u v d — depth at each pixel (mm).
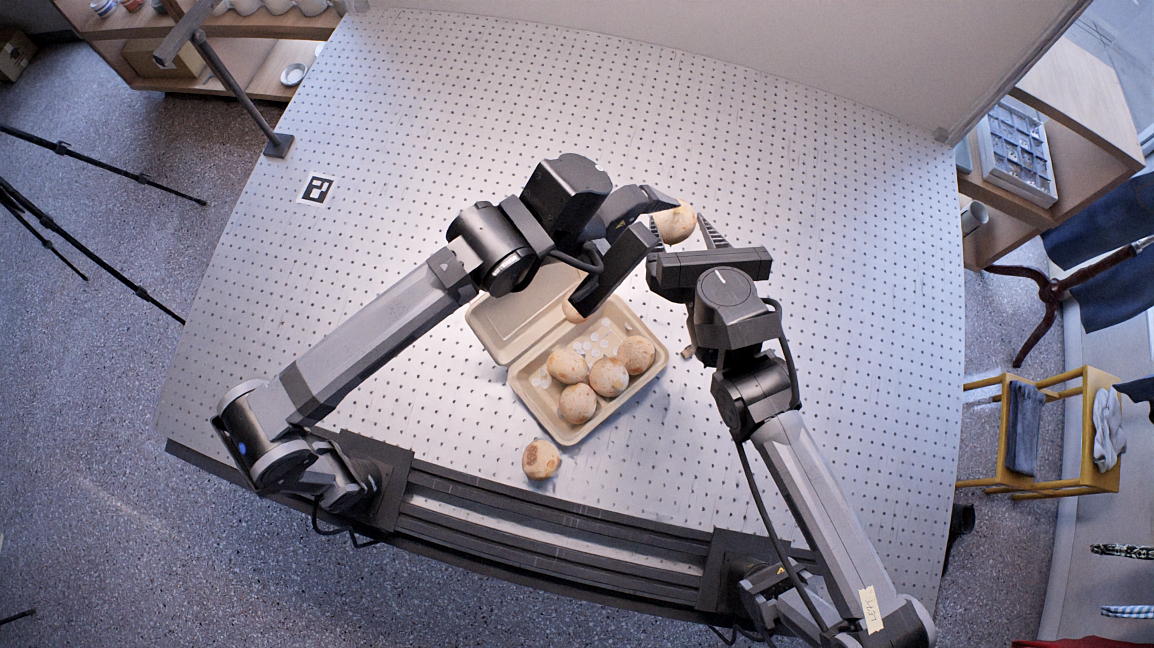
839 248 994
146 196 1852
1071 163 1164
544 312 890
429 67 1110
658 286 621
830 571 412
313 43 1890
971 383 1600
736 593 741
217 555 1472
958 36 819
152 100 2009
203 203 1808
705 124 1069
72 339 1669
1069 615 1271
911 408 904
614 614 1461
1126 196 1160
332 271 969
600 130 1059
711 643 1433
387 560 1494
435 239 987
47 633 1321
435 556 833
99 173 1896
